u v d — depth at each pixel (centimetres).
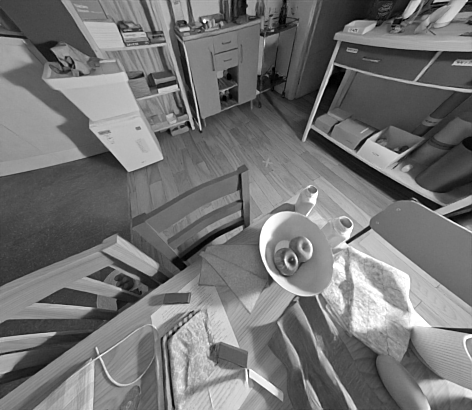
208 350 39.8
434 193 130.0
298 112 252.5
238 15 199.9
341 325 42.2
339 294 44.9
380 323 41.2
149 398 37.4
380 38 118.0
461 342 33.6
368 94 180.4
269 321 43.1
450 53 101.5
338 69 318.0
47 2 133.2
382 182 163.9
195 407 36.1
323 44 238.5
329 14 216.7
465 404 37.3
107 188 176.6
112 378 39.7
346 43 136.0
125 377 39.5
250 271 50.1
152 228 42.4
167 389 36.3
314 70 258.9
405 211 57.5
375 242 130.2
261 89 252.2
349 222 45.7
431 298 110.4
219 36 180.2
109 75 136.2
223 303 45.7
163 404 35.8
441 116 137.1
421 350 38.5
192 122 232.3
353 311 42.2
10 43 141.6
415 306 107.9
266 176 177.3
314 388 36.6
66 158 199.3
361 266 47.9
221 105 243.6
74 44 146.2
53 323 112.0
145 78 181.5
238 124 242.8
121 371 40.1
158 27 180.2
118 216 155.3
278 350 38.6
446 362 35.2
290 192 162.6
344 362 38.6
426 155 143.4
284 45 254.4
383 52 120.2
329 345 39.9
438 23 110.6
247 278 48.0
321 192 160.7
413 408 33.0
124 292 56.2
